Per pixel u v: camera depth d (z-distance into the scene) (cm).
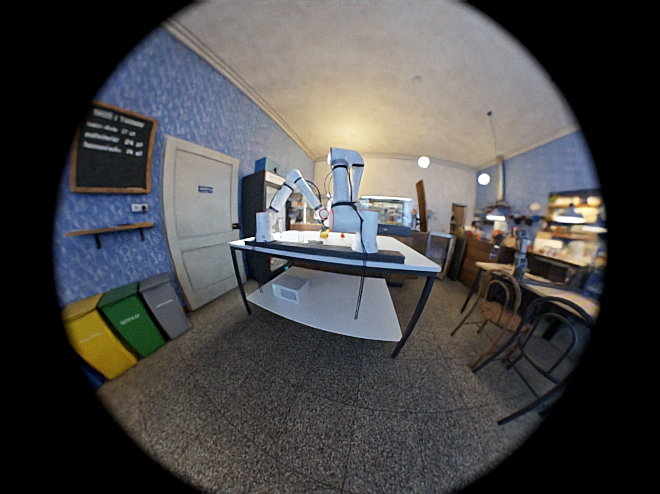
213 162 96.2
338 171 54.8
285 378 52.7
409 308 124.0
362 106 145.2
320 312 100.8
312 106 150.8
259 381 46.4
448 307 109.3
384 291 133.3
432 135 171.1
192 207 86.1
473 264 136.1
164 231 61.1
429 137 181.3
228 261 142.5
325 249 62.8
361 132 226.7
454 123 113.1
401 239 162.1
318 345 84.0
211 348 56.7
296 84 99.9
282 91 109.3
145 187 37.4
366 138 248.9
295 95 121.6
